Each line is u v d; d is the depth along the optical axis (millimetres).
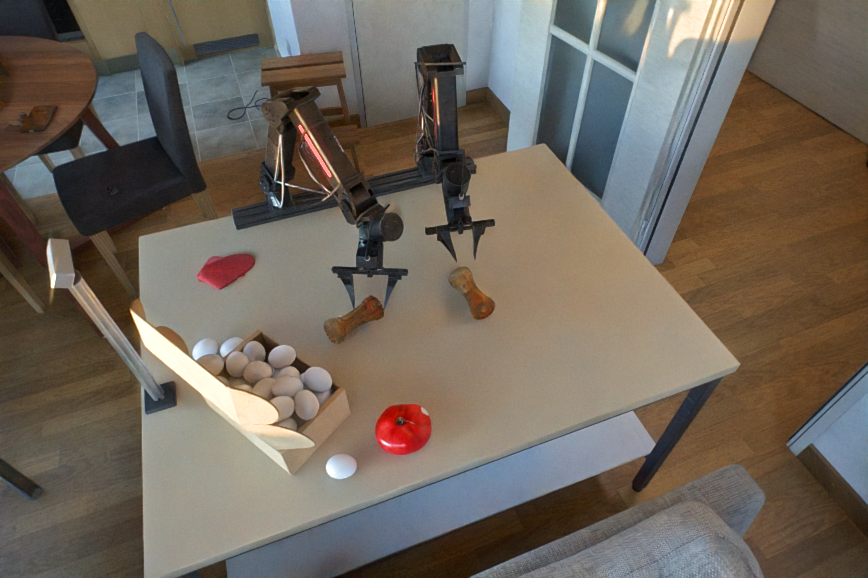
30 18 2356
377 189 1563
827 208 2623
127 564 1602
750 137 3025
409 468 1043
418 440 1027
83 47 3359
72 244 2432
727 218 2582
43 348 2120
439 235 1331
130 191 2018
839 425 1627
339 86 2564
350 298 1242
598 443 1594
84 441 1861
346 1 2618
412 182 1590
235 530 971
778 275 2337
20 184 2808
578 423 1103
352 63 2855
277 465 1050
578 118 2251
